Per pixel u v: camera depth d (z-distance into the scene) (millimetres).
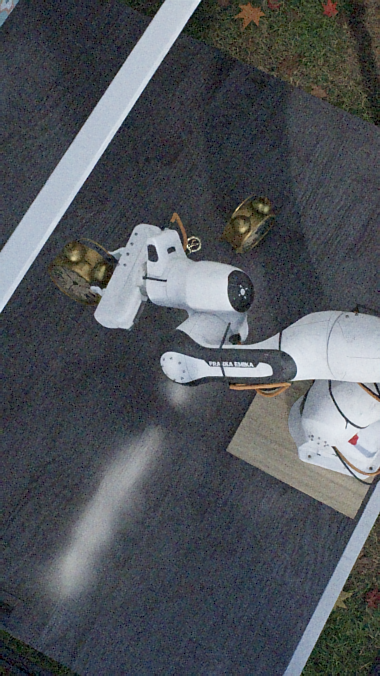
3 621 2135
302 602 2172
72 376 2309
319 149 2495
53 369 2313
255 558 2197
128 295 1847
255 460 2251
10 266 1245
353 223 2438
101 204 2438
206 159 2480
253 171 2473
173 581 2179
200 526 2215
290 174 2473
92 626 2147
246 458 2252
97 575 2179
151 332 2345
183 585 2177
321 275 2396
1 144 2479
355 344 1598
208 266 1754
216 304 1736
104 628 2147
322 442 1920
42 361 2318
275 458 2254
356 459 2195
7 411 2281
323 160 2486
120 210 2434
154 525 2213
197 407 2294
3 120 2499
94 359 2322
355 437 2135
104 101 1315
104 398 2295
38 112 2508
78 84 2533
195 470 2251
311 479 2241
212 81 2545
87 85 2533
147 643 2140
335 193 2460
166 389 2305
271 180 2467
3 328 2339
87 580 2175
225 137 2499
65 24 2584
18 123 2497
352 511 2222
